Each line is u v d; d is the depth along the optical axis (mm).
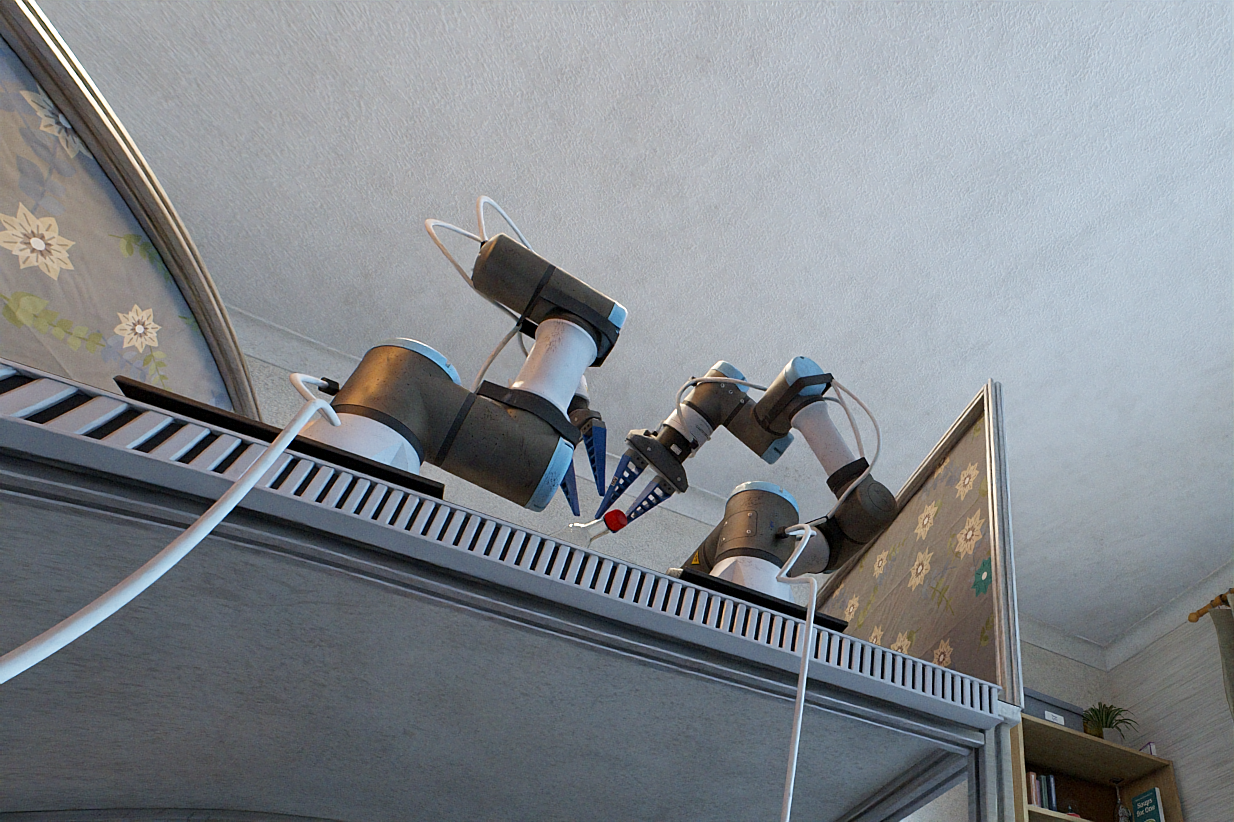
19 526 658
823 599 1739
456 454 794
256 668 833
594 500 2601
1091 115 1744
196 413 615
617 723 930
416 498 629
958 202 1924
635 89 1707
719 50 1645
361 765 1045
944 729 863
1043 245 2016
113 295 1082
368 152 1854
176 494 591
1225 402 2428
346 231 2000
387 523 607
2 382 553
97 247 1058
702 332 2241
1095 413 2471
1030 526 2909
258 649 801
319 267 2083
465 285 2102
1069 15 1589
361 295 2135
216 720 932
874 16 1592
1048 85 1693
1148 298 2137
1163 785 3014
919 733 872
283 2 1702
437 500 637
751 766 1028
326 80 1770
